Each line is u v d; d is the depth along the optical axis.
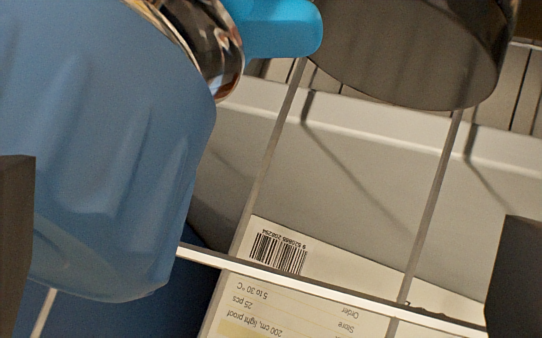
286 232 0.619
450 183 0.481
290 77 1.506
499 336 0.099
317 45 0.154
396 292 0.611
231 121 0.512
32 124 0.125
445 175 0.475
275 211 0.604
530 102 1.385
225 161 0.563
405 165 0.482
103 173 0.130
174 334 0.690
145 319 0.652
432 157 0.464
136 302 0.638
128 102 0.133
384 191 0.518
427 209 0.435
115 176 0.130
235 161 0.558
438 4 0.254
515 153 0.448
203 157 0.570
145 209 0.137
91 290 0.158
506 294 0.098
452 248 0.552
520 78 1.403
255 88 0.499
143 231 0.136
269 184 0.569
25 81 0.126
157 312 0.664
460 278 0.588
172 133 0.139
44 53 0.128
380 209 0.541
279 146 0.518
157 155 0.137
